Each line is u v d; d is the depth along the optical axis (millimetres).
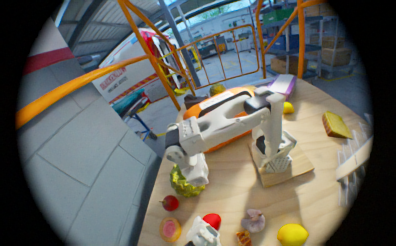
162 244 197
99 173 311
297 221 134
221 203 249
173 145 134
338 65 738
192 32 5901
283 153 224
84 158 275
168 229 218
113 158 391
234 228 187
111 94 3250
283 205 177
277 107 118
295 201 168
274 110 121
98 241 190
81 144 277
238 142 388
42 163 144
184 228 224
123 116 799
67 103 247
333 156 177
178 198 305
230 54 5038
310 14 744
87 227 187
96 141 337
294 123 327
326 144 210
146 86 2964
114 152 404
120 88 3065
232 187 273
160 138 1510
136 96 922
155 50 2449
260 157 205
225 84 2083
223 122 133
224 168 332
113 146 407
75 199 197
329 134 215
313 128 271
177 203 264
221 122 134
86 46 2719
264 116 122
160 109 2431
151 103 3200
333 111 259
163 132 1603
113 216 289
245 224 165
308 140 255
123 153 448
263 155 201
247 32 5412
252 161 308
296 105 382
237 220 199
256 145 224
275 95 121
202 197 283
